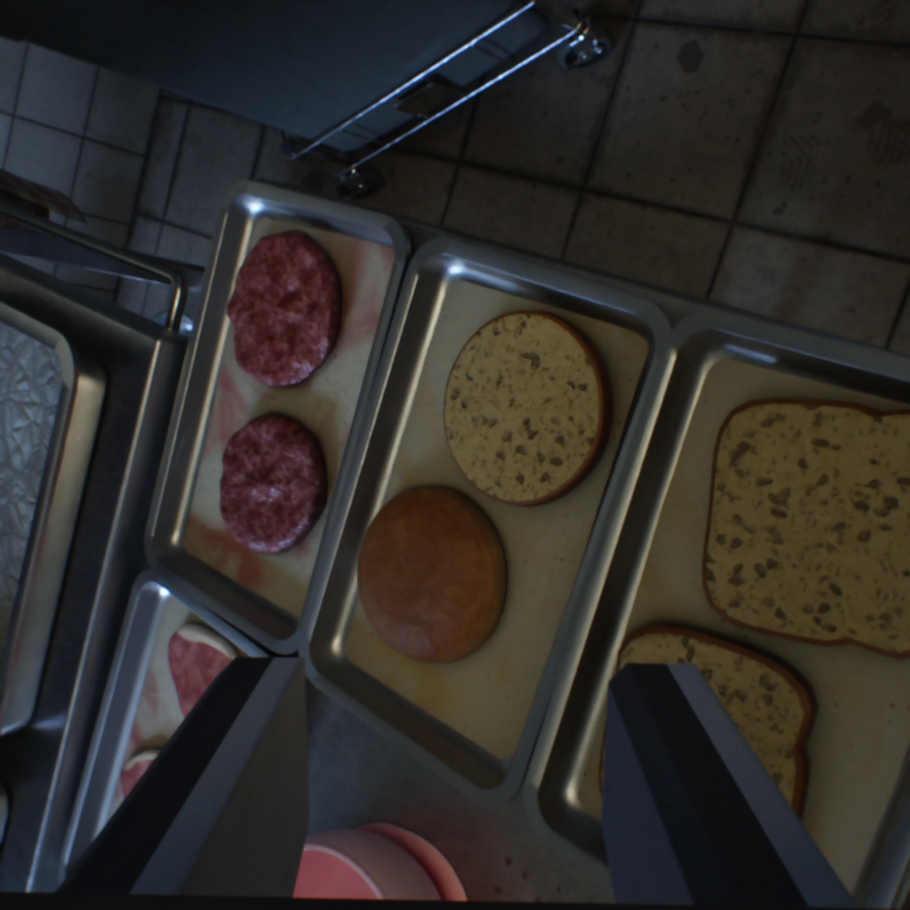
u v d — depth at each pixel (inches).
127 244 87.61
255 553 26.31
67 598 29.02
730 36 54.59
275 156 76.39
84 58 50.13
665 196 56.69
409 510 22.03
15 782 30.47
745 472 17.83
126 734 29.46
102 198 84.57
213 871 2.74
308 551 25.12
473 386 21.32
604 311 20.01
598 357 19.76
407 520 21.96
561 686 19.78
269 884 3.53
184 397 27.16
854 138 50.48
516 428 20.63
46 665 29.60
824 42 51.51
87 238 33.77
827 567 16.92
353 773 24.23
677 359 18.51
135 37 49.06
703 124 55.41
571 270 20.88
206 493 27.56
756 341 17.60
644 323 19.41
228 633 25.80
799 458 17.25
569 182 60.54
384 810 23.61
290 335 25.10
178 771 3.08
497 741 21.53
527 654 21.12
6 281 31.50
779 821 2.80
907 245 48.84
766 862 2.58
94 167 83.11
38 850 29.71
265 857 3.45
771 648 17.99
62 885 2.55
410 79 57.50
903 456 16.23
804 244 51.87
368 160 70.55
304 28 50.92
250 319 25.81
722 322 17.95
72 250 59.38
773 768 17.38
